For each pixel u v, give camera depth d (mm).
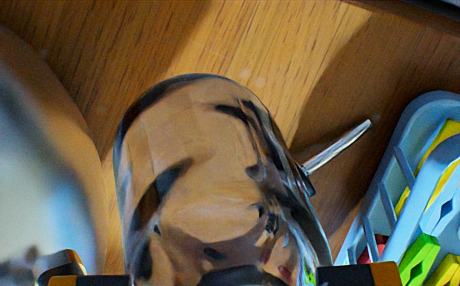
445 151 493
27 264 431
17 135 436
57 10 519
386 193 558
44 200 439
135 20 527
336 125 572
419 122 574
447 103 549
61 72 536
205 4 528
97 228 478
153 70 542
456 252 622
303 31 542
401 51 555
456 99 552
